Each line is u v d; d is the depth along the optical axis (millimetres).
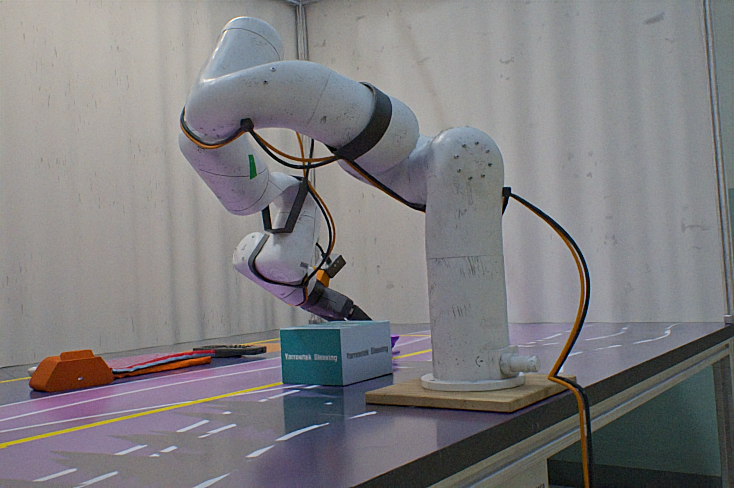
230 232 2159
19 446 781
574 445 3314
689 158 1775
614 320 1863
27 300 1658
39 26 1735
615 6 1881
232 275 2152
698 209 1763
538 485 1690
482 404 826
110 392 1137
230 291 2140
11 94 1669
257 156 1078
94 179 1819
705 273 1753
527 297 2006
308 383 1097
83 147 1808
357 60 2335
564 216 1947
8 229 1646
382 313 2274
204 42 2129
